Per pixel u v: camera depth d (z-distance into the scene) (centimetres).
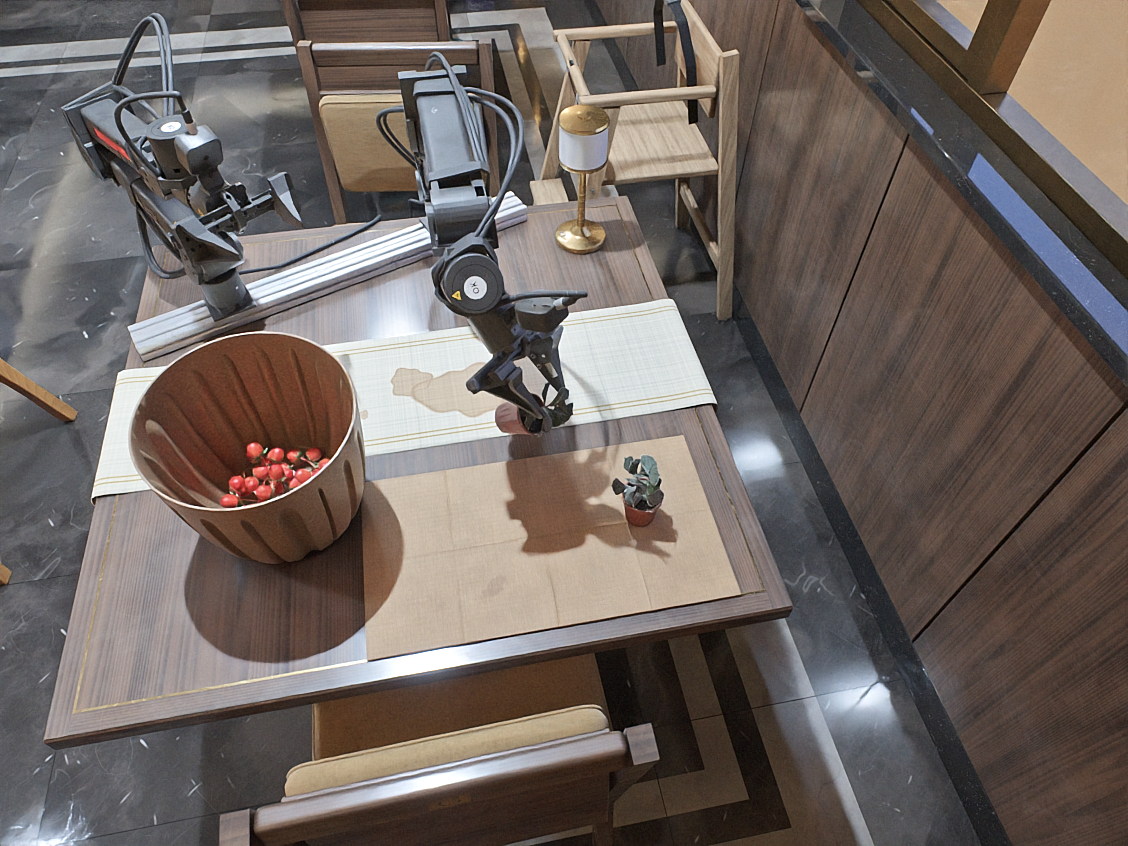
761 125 199.6
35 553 185.5
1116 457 104.6
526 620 95.6
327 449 108.4
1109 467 106.0
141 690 90.1
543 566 100.3
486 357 124.0
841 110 160.6
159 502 106.3
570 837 148.4
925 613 156.3
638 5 290.5
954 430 138.5
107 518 104.6
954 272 132.3
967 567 140.5
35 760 156.1
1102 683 112.7
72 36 349.8
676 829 149.5
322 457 108.7
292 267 137.4
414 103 95.0
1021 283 117.3
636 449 112.3
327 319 129.2
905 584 162.3
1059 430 114.0
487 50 164.6
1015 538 126.7
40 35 350.0
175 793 152.6
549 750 74.5
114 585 98.4
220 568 100.1
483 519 104.6
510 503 106.3
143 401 88.6
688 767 156.6
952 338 135.4
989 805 143.8
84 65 333.3
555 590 98.2
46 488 197.1
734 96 185.2
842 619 177.0
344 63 165.5
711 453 112.6
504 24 361.7
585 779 89.7
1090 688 115.2
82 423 210.4
